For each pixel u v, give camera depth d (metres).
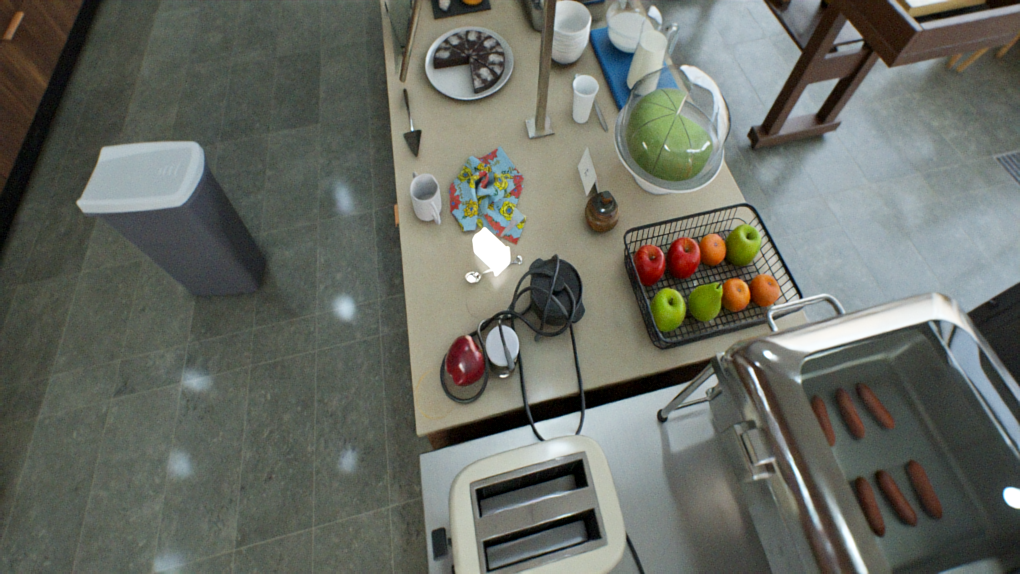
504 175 1.092
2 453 1.718
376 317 1.947
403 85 1.255
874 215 2.139
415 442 1.707
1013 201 2.160
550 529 0.642
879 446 0.614
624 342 0.898
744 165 2.295
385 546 1.552
